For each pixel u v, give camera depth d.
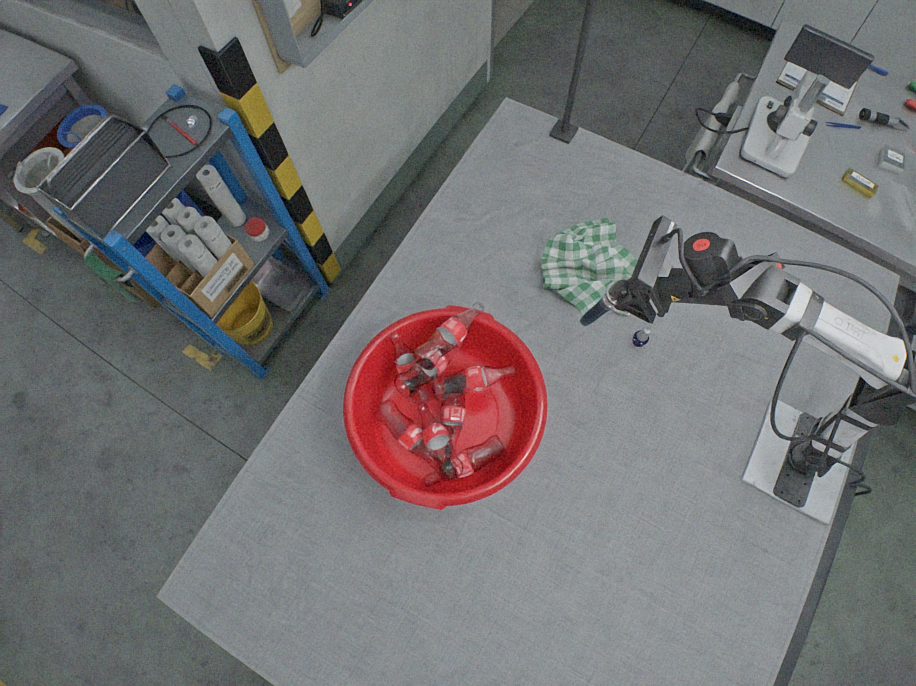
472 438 1.147
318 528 1.089
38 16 1.522
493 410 1.168
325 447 1.150
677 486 1.104
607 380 1.192
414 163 2.398
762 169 1.426
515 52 2.763
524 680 0.979
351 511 1.100
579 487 1.109
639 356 1.211
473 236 1.335
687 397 1.174
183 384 2.128
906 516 1.872
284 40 1.282
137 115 1.812
